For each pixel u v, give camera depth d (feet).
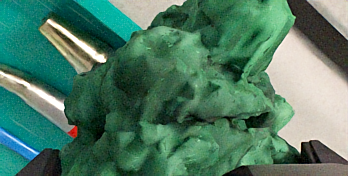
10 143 1.052
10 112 1.028
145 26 0.891
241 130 0.441
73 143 0.479
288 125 0.975
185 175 0.400
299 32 0.923
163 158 0.390
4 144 1.056
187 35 0.388
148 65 0.376
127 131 0.400
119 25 0.810
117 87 0.399
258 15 0.383
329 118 0.955
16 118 1.036
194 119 0.384
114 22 0.808
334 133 0.972
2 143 1.056
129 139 0.398
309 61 0.918
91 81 0.452
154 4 0.865
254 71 0.409
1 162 1.115
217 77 0.385
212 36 0.387
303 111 0.952
